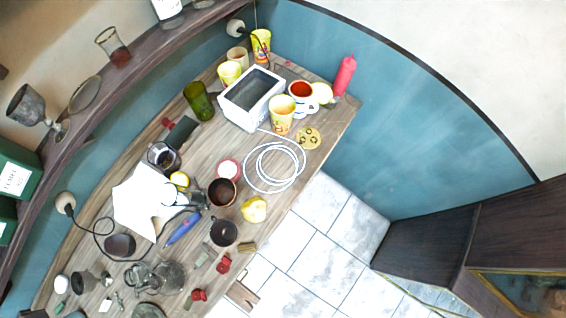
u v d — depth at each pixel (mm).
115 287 501
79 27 253
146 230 566
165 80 575
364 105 753
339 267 1306
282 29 691
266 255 1342
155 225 574
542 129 253
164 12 337
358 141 965
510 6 165
